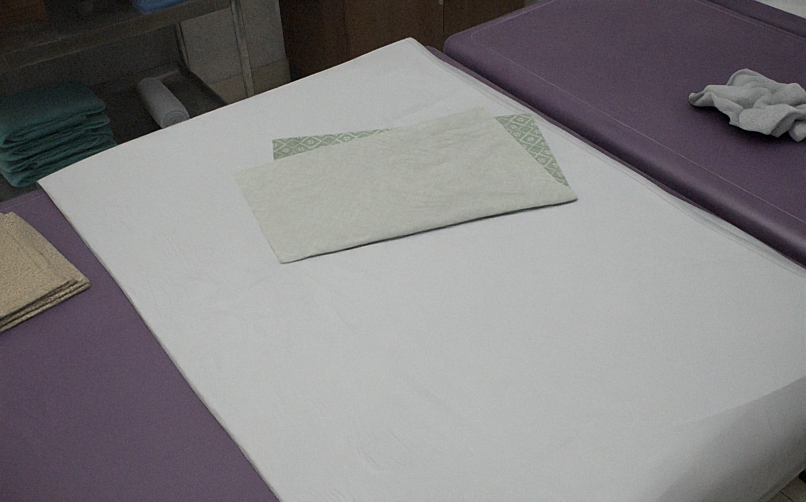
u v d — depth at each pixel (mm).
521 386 707
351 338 752
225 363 733
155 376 726
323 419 684
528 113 1035
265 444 667
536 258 832
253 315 776
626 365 724
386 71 1116
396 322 767
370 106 1058
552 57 1153
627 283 802
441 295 793
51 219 895
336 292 798
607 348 739
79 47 1588
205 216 891
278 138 1005
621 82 1098
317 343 748
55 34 1636
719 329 752
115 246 856
